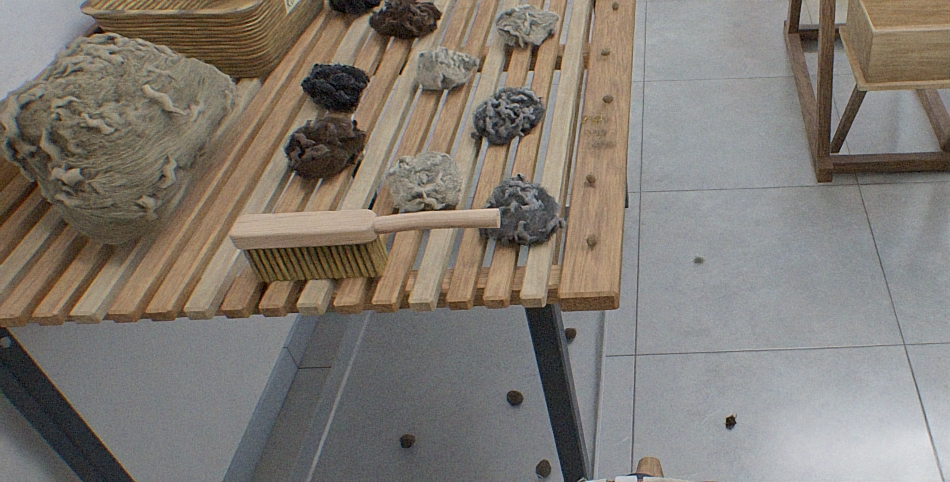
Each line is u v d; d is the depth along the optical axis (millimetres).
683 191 2329
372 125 1196
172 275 949
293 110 1217
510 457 1680
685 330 1937
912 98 2676
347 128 1075
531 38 1317
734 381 1823
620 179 1073
